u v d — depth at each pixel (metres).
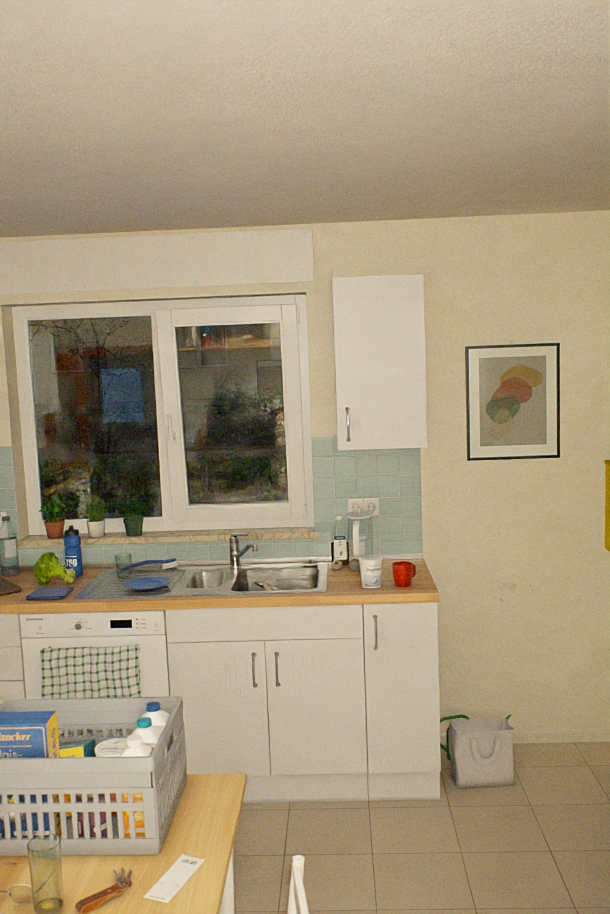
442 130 2.332
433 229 3.808
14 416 4.037
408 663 3.444
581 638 4.001
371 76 1.865
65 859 1.916
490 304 3.837
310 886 3.013
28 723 1.926
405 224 3.810
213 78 1.838
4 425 3.982
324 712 3.481
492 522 3.952
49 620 3.474
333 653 3.450
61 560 4.048
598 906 2.845
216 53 1.692
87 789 1.909
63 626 3.474
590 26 1.626
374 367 3.558
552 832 3.294
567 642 4.006
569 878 3.002
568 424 3.887
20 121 2.098
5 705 2.248
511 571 3.976
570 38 1.684
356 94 1.987
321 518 3.979
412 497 3.952
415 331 3.535
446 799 3.570
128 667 3.415
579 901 2.875
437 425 3.909
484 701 4.054
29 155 2.430
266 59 1.736
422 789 3.572
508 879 3.010
